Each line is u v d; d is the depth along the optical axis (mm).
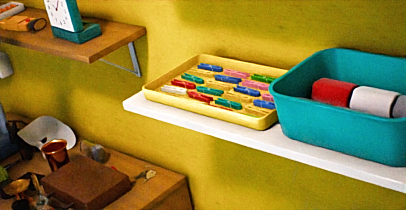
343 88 1387
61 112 2461
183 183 2078
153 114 1591
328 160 1277
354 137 1243
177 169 2117
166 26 1849
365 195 1625
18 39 2014
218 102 1541
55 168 2181
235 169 1920
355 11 1414
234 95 1547
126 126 2207
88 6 2055
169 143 2084
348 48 1468
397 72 1372
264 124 1407
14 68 2557
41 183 2186
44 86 2461
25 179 2115
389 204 1586
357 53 1420
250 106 1488
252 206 1942
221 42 1730
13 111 2726
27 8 2272
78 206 2000
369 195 1616
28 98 2588
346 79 1465
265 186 1863
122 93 2138
